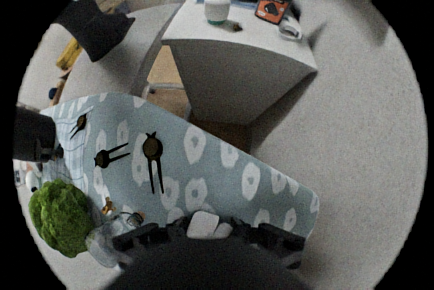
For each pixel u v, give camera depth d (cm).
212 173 15.8
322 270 14.0
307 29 26.2
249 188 16.1
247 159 16.4
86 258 11.2
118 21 17.5
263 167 16.5
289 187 16.5
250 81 43.4
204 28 24.2
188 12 24.6
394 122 6.1
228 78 43.2
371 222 8.2
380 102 9.0
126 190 14.7
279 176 16.6
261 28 25.7
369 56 8.0
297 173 38.4
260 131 79.0
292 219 16.2
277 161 54.0
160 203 15.0
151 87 91.3
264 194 16.1
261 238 9.9
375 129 11.2
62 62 37.8
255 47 25.2
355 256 7.8
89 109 14.7
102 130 14.9
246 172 16.2
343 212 16.7
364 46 8.1
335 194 20.8
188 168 15.7
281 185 16.4
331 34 16.8
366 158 13.5
